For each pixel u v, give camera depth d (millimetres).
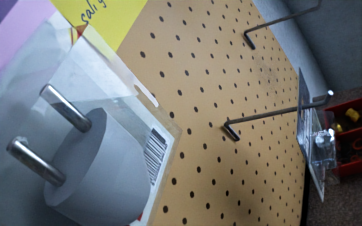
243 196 336
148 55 262
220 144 320
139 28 260
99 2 228
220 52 359
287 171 449
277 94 474
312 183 510
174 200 251
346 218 432
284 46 629
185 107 287
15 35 87
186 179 268
